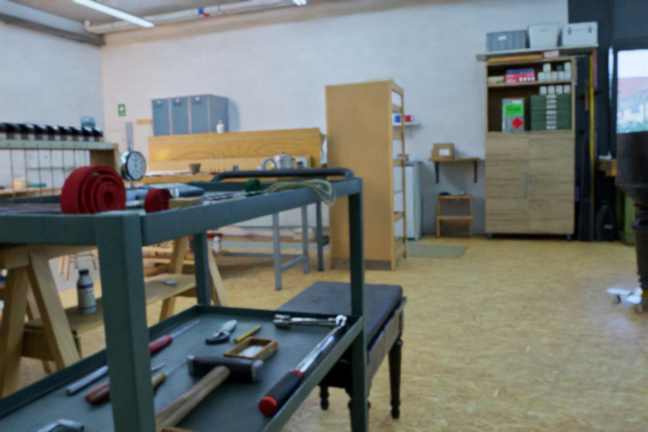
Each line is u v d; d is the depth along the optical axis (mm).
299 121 6771
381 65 6353
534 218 5492
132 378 434
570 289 3507
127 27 7132
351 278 1172
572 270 4082
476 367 2262
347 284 1832
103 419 762
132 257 432
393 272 4251
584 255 4669
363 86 4193
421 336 2691
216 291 2307
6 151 6161
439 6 6059
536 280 3801
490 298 3365
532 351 2418
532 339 2578
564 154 5331
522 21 5785
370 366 1347
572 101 5271
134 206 813
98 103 7645
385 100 4148
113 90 7667
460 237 5991
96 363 975
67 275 4284
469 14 5961
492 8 5873
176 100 6758
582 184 5357
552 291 3475
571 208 5363
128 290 427
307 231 4295
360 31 6392
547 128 5381
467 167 6153
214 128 6741
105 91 7716
